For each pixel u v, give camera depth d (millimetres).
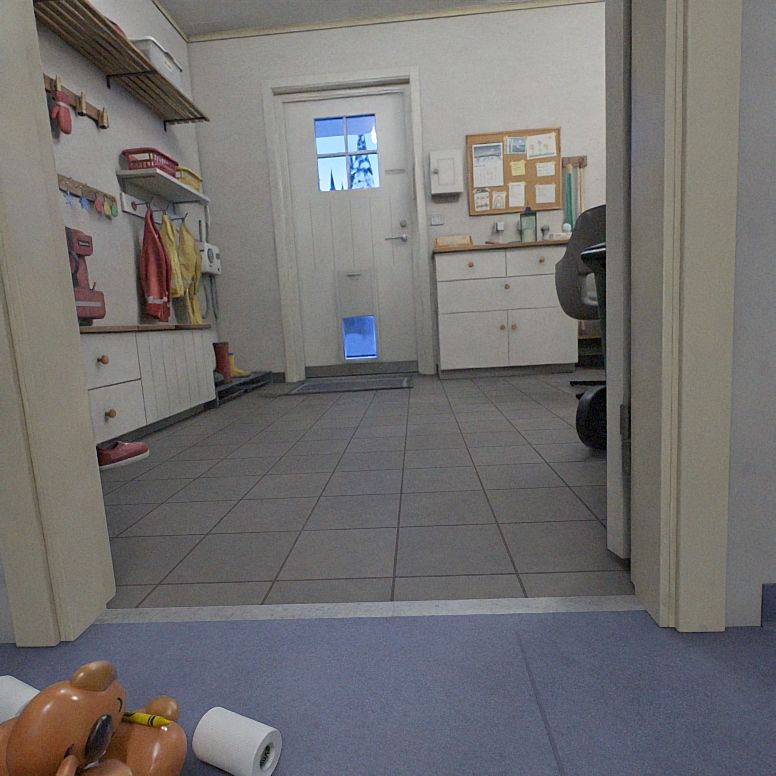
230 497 1267
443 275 3255
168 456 1732
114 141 2594
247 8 3263
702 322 586
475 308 3272
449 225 3600
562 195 3530
